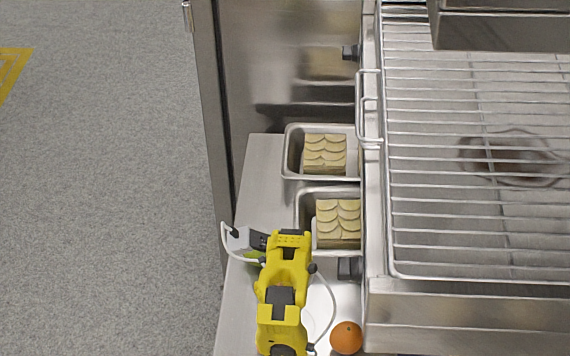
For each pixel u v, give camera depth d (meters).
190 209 2.582
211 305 2.272
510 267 0.700
